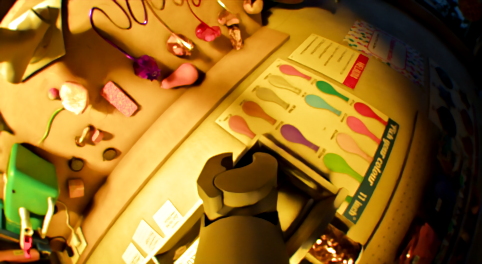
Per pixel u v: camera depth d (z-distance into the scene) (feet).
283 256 0.279
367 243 0.947
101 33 0.906
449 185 0.679
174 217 1.367
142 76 1.278
